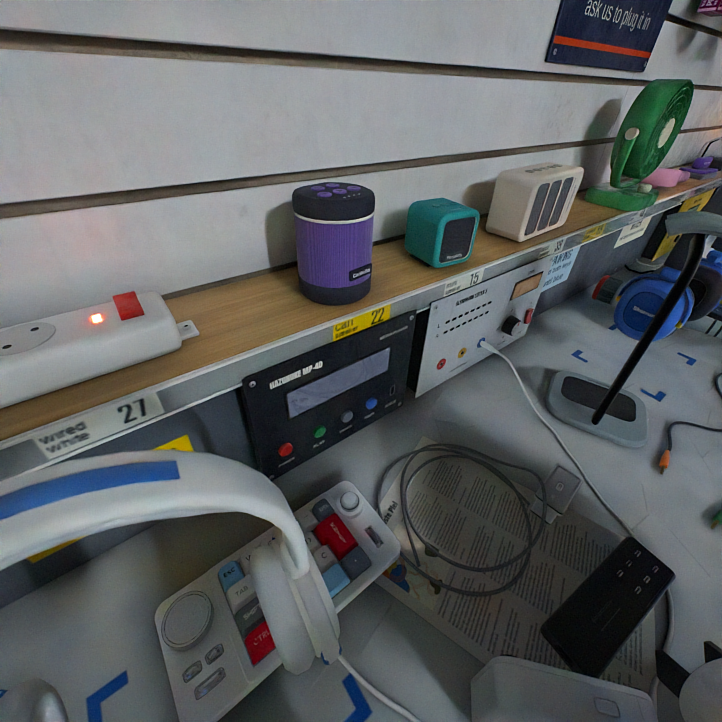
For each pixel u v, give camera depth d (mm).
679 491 405
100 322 261
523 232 502
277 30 306
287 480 402
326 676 270
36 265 286
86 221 292
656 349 628
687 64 803
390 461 426
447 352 490
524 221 491
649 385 550
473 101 478
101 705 255
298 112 350
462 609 307
